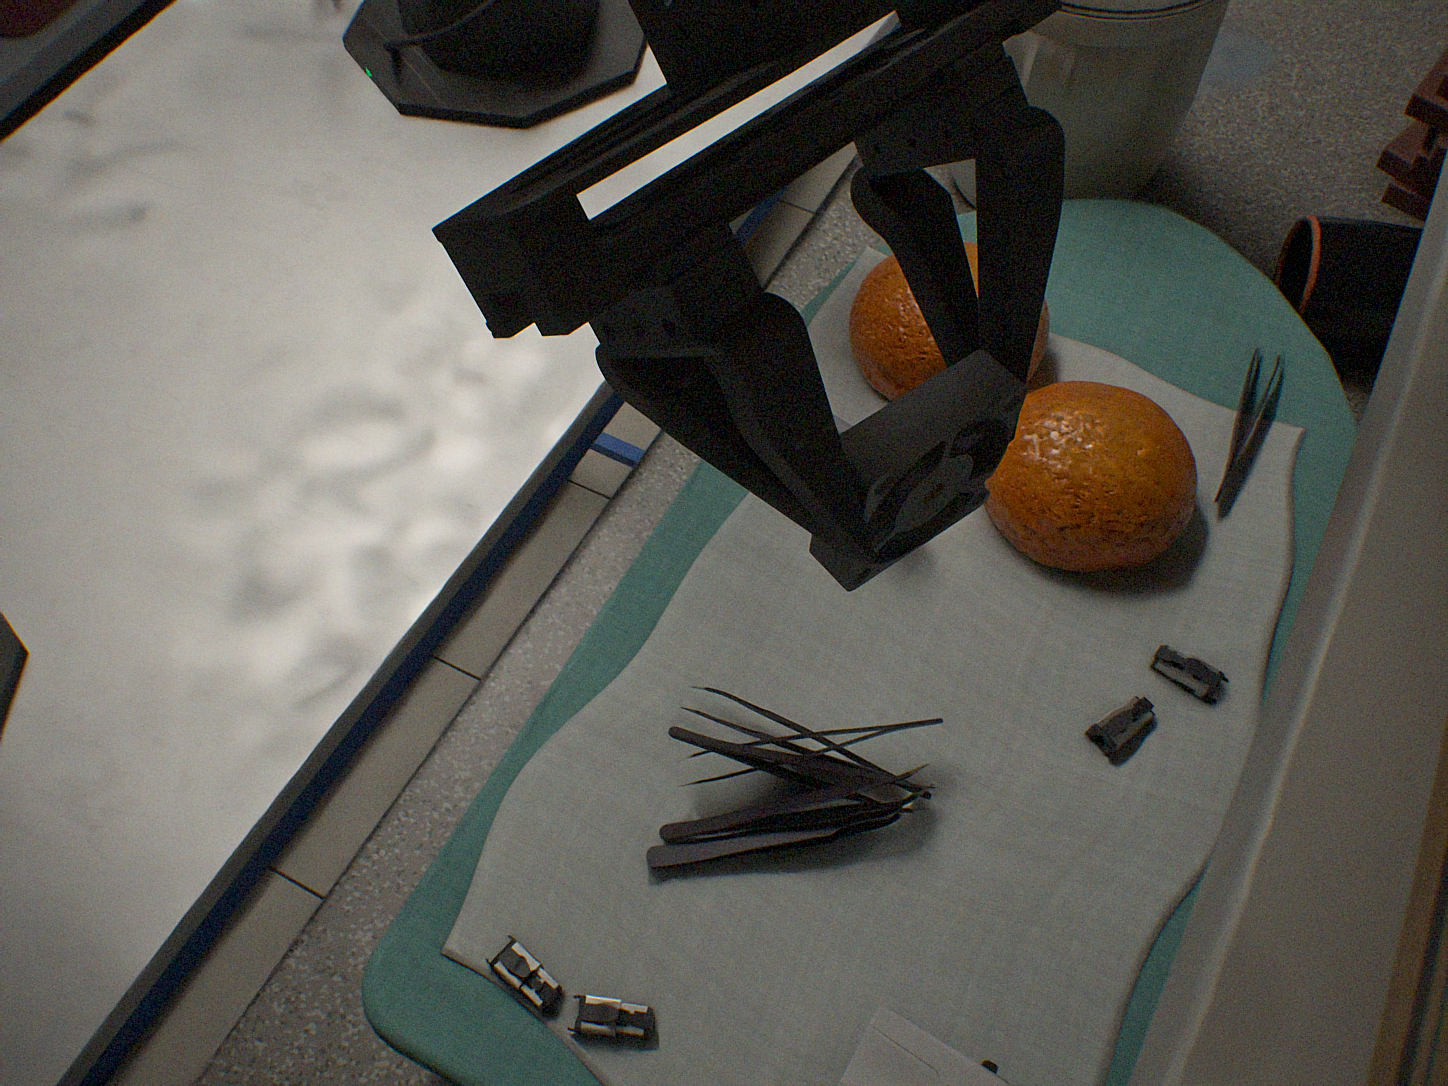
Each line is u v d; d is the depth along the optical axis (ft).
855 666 2.030
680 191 0.843
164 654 2.132
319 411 2.402
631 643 2.058
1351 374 2.665
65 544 2.250
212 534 2.258
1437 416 0.595
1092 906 1.823
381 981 1.780
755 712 1.989
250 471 2.330
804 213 7.135
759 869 1.857
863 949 1.795
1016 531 2.097
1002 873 1.846
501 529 2.295
